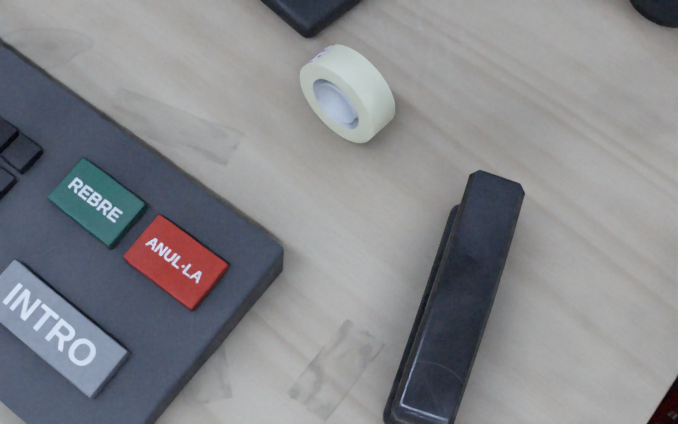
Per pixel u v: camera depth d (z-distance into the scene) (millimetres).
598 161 532
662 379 471
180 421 445
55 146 486
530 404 461
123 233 464
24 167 475
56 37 548
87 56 543
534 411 459
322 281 485
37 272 457
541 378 468
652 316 488
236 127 526
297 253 492
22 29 549
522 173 524
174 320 449
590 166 530
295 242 495
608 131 542
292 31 560
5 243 463
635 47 575
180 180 479
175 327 447
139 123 523
